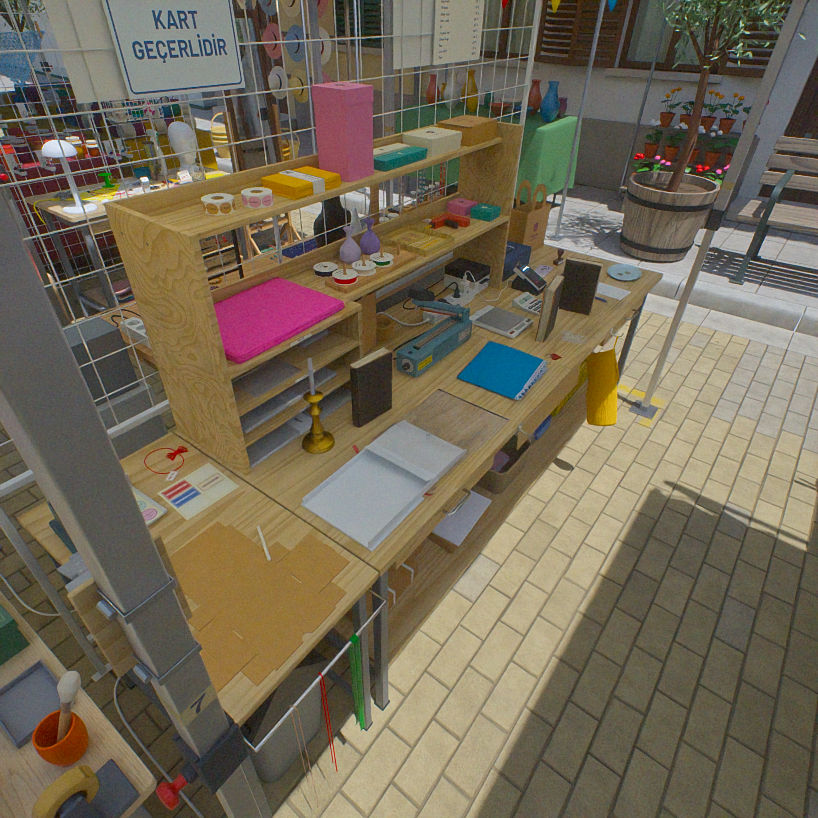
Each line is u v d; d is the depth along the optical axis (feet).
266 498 4.194
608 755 5.051
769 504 7.602
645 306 12.465
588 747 5.112
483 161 6.577
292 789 4.801
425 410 5.131
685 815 4.716
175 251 3.354
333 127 4.504
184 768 2.028
